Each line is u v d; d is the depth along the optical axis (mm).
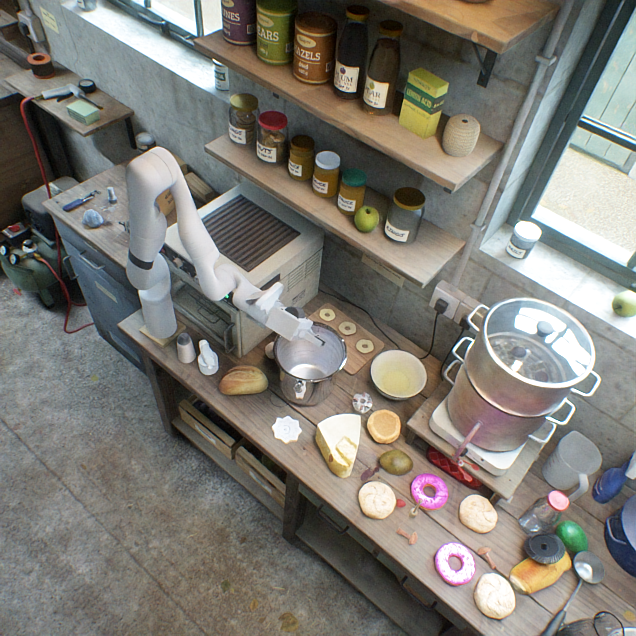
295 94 1371
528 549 1491
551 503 1441
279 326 1369
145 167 1263
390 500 1567
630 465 1521
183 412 2339
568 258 1570
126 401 2615
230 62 1442
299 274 1835
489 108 1300
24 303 2908
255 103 1657
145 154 1290
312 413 1761
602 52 1230
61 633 2034
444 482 1660
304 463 1657
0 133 2675
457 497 1635
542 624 1450
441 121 1356
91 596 2112
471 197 1477
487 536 1574
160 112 2183
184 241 1381
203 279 1427
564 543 1527
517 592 1491
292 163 1628
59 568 2161
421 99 1249
